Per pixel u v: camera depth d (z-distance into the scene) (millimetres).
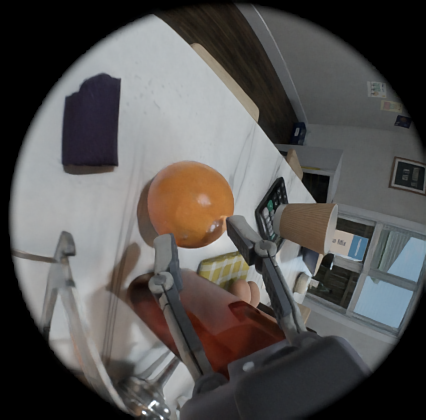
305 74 1906
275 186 386
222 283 323
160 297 86
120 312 181
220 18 1186
